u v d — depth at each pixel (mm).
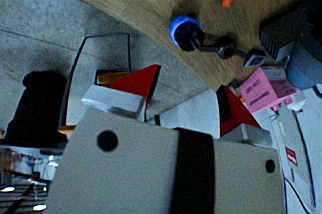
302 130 431
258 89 372
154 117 3604
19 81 892
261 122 1536
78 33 783
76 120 2828
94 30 822
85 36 845
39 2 341
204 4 139
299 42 89
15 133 559
